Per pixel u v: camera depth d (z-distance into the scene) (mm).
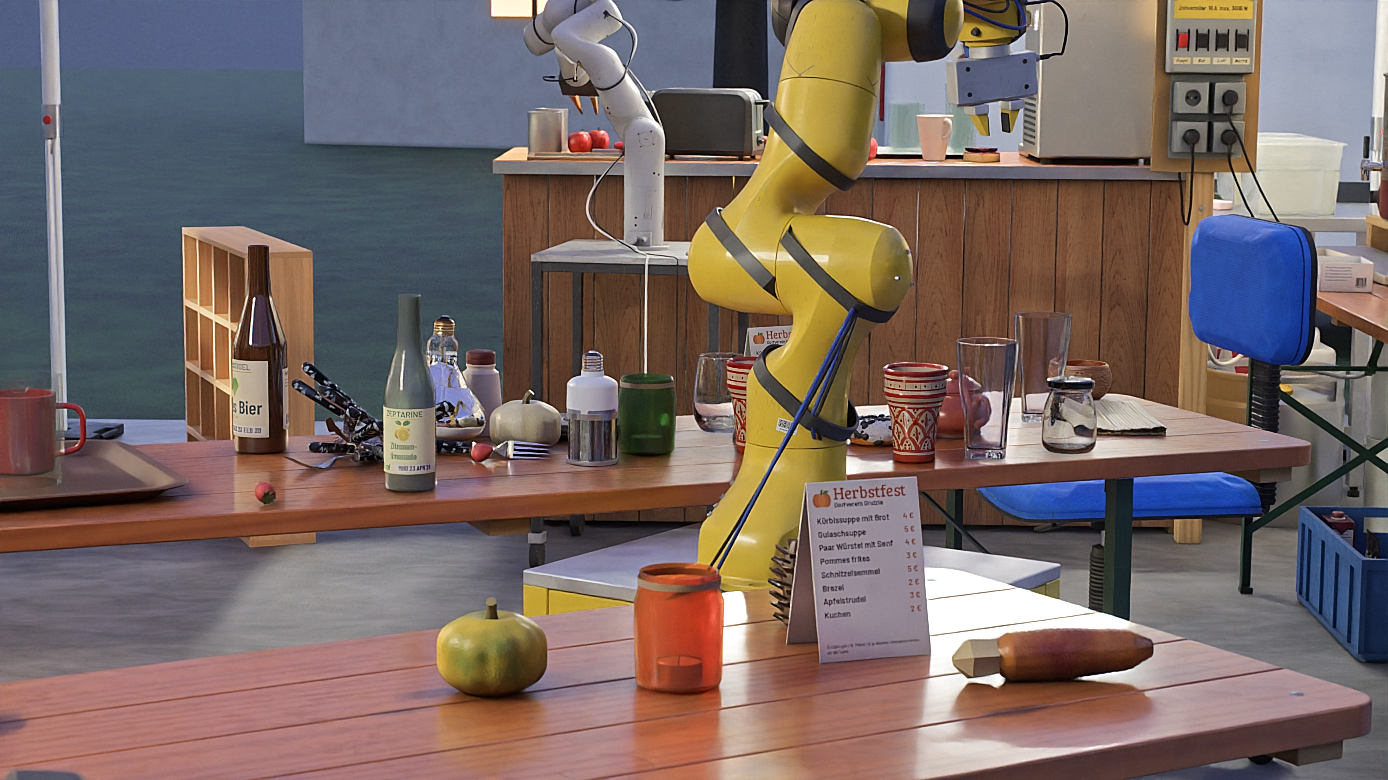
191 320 7190
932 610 2439
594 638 2317
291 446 3329
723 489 3104
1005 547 6614
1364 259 5434
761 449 2840
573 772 1907
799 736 2008
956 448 3362
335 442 3246
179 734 1999
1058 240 6693
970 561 2936
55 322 8043
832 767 1926
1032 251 6697
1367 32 10121
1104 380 3749
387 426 3011
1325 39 10159
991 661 2166
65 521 2828
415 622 5741
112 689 2130
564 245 6442
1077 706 2104
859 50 2841
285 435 3282
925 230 6693
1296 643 5625
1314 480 6911
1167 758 2017
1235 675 2211
